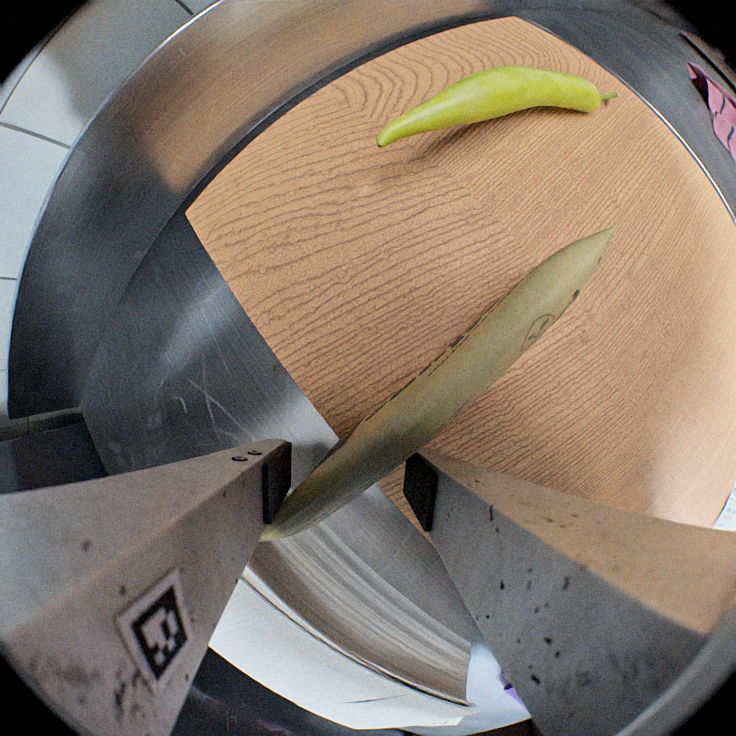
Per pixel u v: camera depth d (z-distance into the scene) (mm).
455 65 105
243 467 56
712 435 89
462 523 53
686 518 94
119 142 73
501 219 113
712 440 89
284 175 131
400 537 134
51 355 127
